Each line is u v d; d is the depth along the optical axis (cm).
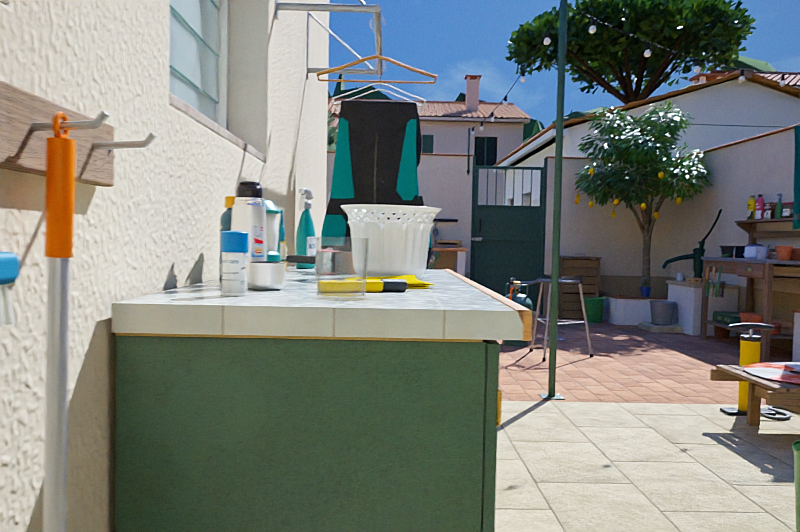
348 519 101.3
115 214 101.8
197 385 100.0
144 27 112.1
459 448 101.1
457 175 966.4
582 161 968.6
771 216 696.7
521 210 971.9
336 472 101.0
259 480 100.8
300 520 101.2
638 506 270.0
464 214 968.9
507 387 485.1
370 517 101.4
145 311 98.0
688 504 273.3
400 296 119.7
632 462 324.3
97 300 96.1
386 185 306.5
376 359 100.3
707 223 865.1
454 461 101.2
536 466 315.6
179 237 133.1
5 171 72.5
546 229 971.9
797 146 454.6
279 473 100.8
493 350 100.7
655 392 479.9
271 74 230.7
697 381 521.1
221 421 100.3
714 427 390.0
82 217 90.9
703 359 622.2
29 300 77.9
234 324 98.3
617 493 283.6
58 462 74.3
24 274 76.7
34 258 78.8
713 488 291.8
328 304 102.6
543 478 299.7
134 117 108.5
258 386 100.2
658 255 976.3
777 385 343.8
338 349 100.2
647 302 873.0
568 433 371.3
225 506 100.9
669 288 849.0
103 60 96.5
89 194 92.8
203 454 100.5
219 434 100.4
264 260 132.5
